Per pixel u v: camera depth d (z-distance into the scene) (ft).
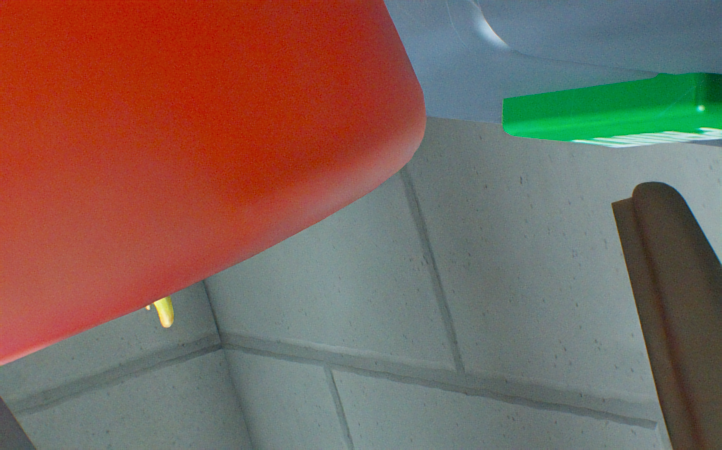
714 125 0.590
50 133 0.274
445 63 0.587
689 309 0.293
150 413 4.688
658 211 0.307
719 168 2.576
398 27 0.590
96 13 0.285
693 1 0.469
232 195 0.295
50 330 0.270
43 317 0.268
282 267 4.199
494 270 3.278
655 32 0.497
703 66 0.552
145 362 4.683
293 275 4.153
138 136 0.284
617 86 0.600
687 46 0.515
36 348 0.270
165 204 0.285
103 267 0.275
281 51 0.316
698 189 2.638
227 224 0.293
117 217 0.278
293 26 0.321
